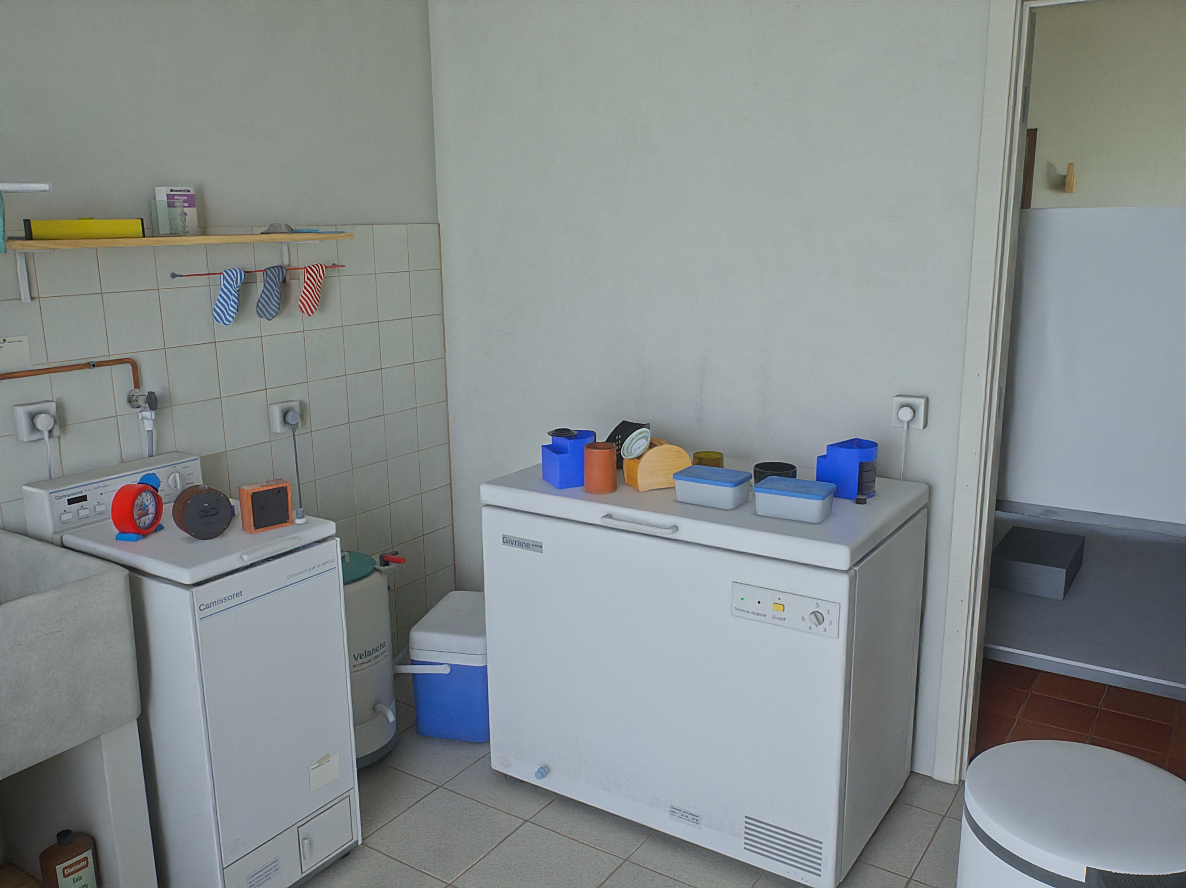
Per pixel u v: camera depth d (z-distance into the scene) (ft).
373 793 9.010
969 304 8.141
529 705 8.753
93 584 6.278
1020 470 9.633
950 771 9.024
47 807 7.279
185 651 6.666
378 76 10.146
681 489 8.287
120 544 7.038
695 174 9.294
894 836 8.301
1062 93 15.289
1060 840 4.503
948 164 8.056
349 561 9.214
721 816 7.842
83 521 7.559
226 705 6.874
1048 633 10.415
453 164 10.844
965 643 8.724
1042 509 9.643
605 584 8.025
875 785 8.059
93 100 7.758
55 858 6.695
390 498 10.965
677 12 9.078
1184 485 8.892
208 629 6.678
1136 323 8.848
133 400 8.263
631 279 9.896
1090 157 15.250
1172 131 14.606
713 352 9.555
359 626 8.913
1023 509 9.740
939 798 8.832
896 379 8.633
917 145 8.158
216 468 9.053
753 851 7.735
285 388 9.596
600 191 9.893
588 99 9.764
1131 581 11.850
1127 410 9.023
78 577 6.697
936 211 8.178
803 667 7.181
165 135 8.291
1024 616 10.860
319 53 9.500
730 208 9.169
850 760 7.397
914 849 8.128
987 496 8.499
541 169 10.227
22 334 7.493
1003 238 7.988
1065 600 11.294
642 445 8.335
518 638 8.668
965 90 7.878
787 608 7.142
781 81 8.675
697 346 9.637
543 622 8.471
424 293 11.034
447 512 11.789
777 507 7.746
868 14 8.168
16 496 7.596
